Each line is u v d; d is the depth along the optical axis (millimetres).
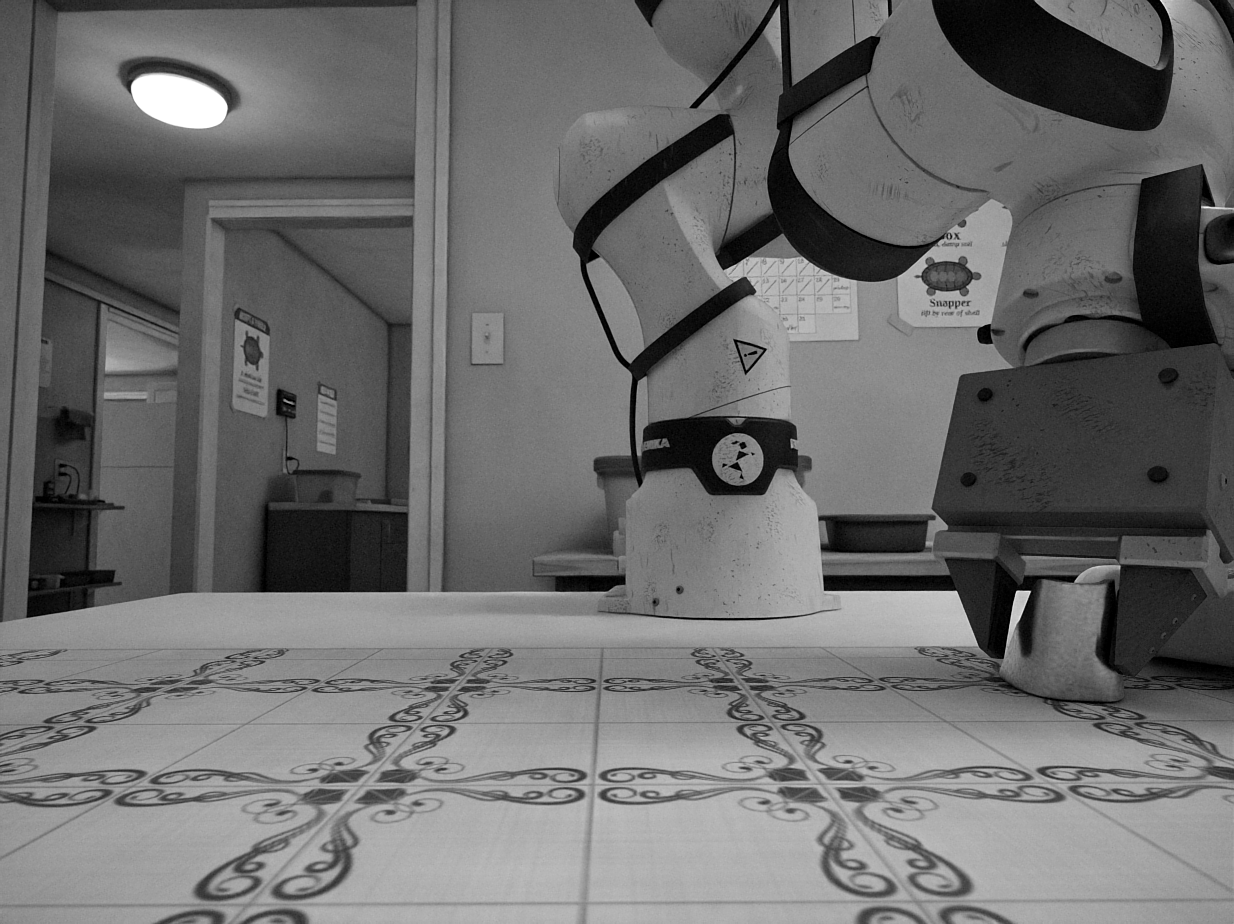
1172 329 321
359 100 2909
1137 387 309
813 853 160
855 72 378
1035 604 305
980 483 333
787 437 594
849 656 396
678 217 585
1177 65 355
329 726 261
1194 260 301
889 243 419
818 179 413
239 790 198
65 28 2483
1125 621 285
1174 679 337
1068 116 330
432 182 1815
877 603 668
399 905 138
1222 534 288
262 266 4057
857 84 378
